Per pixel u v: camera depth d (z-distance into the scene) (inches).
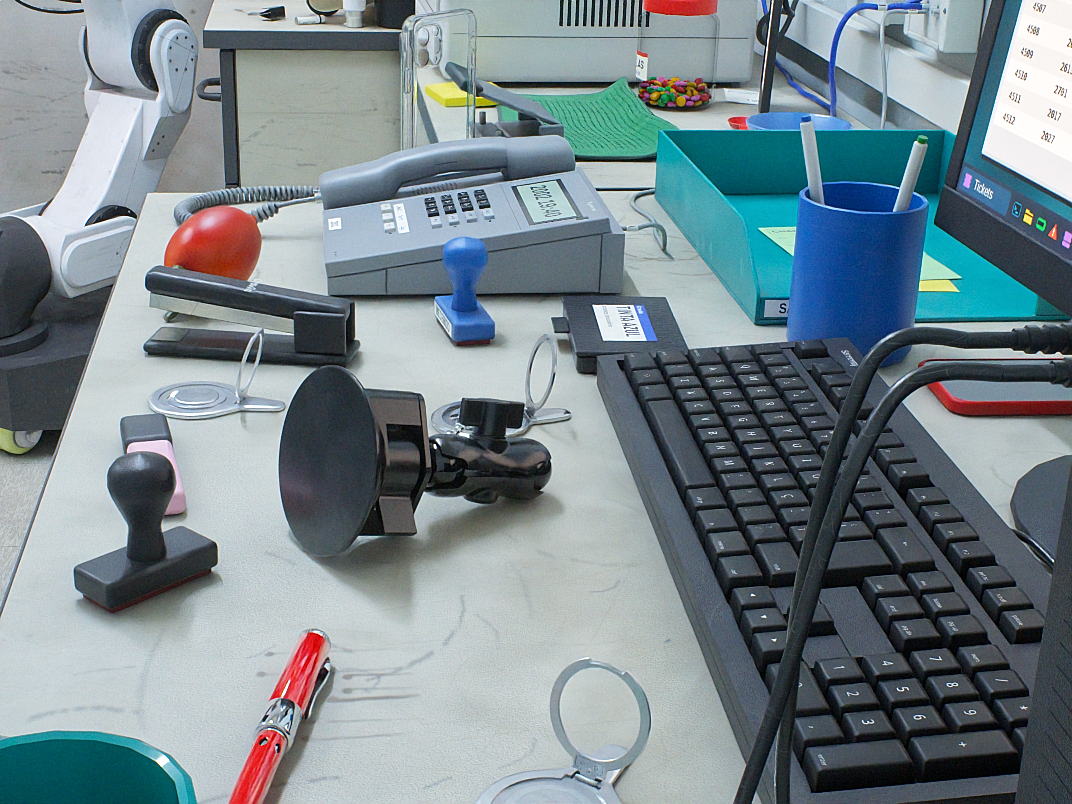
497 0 70.80
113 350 39.57
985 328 43.11
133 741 17.66
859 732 22.97
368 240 44.67
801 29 77.14
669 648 27.06
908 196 38.51
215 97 92.13
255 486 32.51
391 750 24.05
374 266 43.47
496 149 48.56
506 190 47.63
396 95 87.78
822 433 32.78
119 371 38.26
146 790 17.66
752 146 54.55
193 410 35.93
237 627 27.28
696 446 32.47
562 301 42.47
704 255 48.01
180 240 41.68
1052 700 17.42
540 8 71.21
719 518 29.41
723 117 67.81
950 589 26.75
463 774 23.54
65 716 24.64
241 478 32.85
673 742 24.47
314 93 87.17
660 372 36.36
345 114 87.80
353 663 26.31
